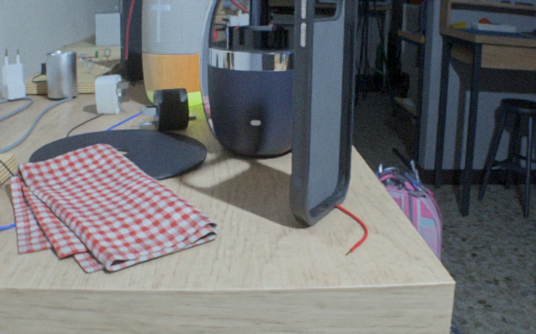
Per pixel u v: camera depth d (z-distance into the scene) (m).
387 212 0.417
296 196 0.378
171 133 0.604
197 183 0.466
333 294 0.314
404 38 3.626
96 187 0.418
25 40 0.969
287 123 0.520
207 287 0.309
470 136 2.746
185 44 0.706
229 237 0.370
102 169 0.445
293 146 0.373
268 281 0.317
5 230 0.366
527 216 2.826
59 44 1.186
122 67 0.900
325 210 0.405
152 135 0.594
